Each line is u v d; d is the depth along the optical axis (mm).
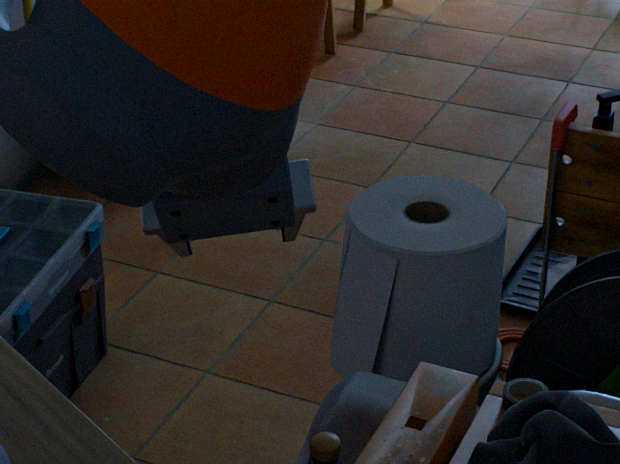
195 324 3047
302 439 2674
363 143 3887
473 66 4406
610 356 1846
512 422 1312
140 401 2790
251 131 597
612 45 4561
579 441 1262
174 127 572
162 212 752
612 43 4578
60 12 570
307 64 604
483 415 1380
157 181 590
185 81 559
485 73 4348
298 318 3066
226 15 549
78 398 2800
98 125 559
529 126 3984
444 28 4713
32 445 1306
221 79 563
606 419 1373
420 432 1356
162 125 570
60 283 2616
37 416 1347
